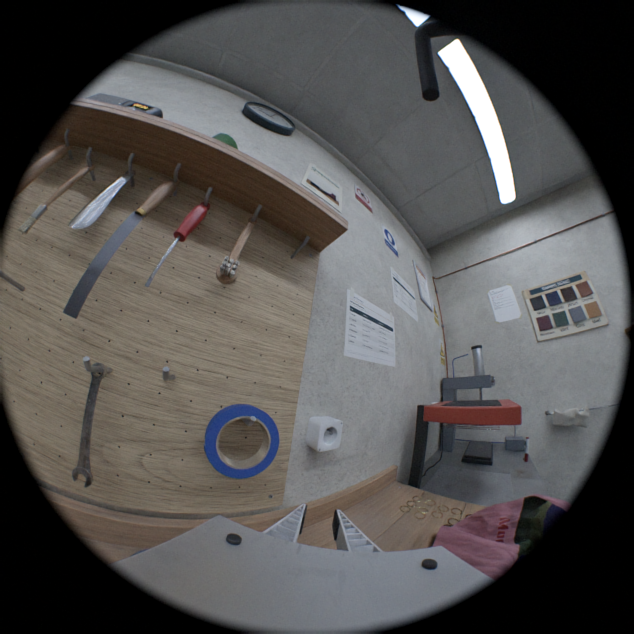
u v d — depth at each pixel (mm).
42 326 74
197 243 260
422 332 852
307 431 317
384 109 581
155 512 110
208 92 358
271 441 213
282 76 457
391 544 155
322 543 174
